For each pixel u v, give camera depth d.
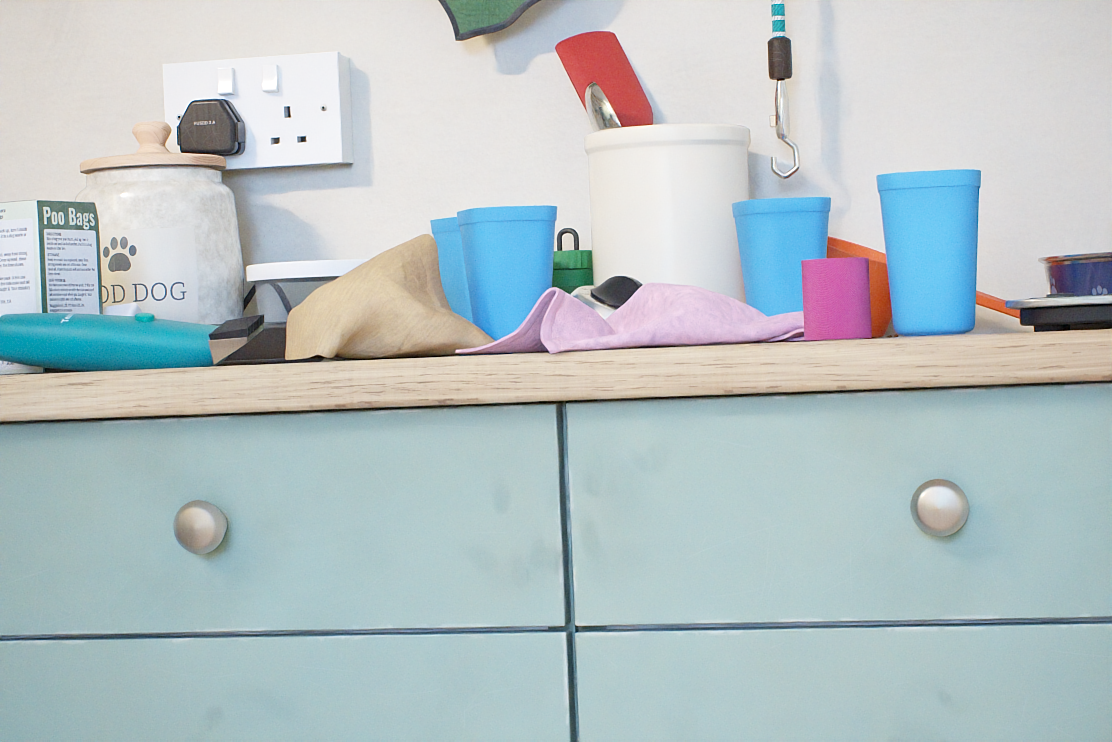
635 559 1.566
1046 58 1.890
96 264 1.744
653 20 1.957
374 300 1.611
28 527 1.659
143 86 2.054
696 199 1.828
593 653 1.574
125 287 1.882
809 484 1.541
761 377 1.523
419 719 1.600
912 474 1.526
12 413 1.635
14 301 1.706
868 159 1.921
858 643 1.536
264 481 1.621
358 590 1.608
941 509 1.490
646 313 1.618
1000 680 1.517
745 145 1.864
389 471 1.602
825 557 1.539
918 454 1.525
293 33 2.024
